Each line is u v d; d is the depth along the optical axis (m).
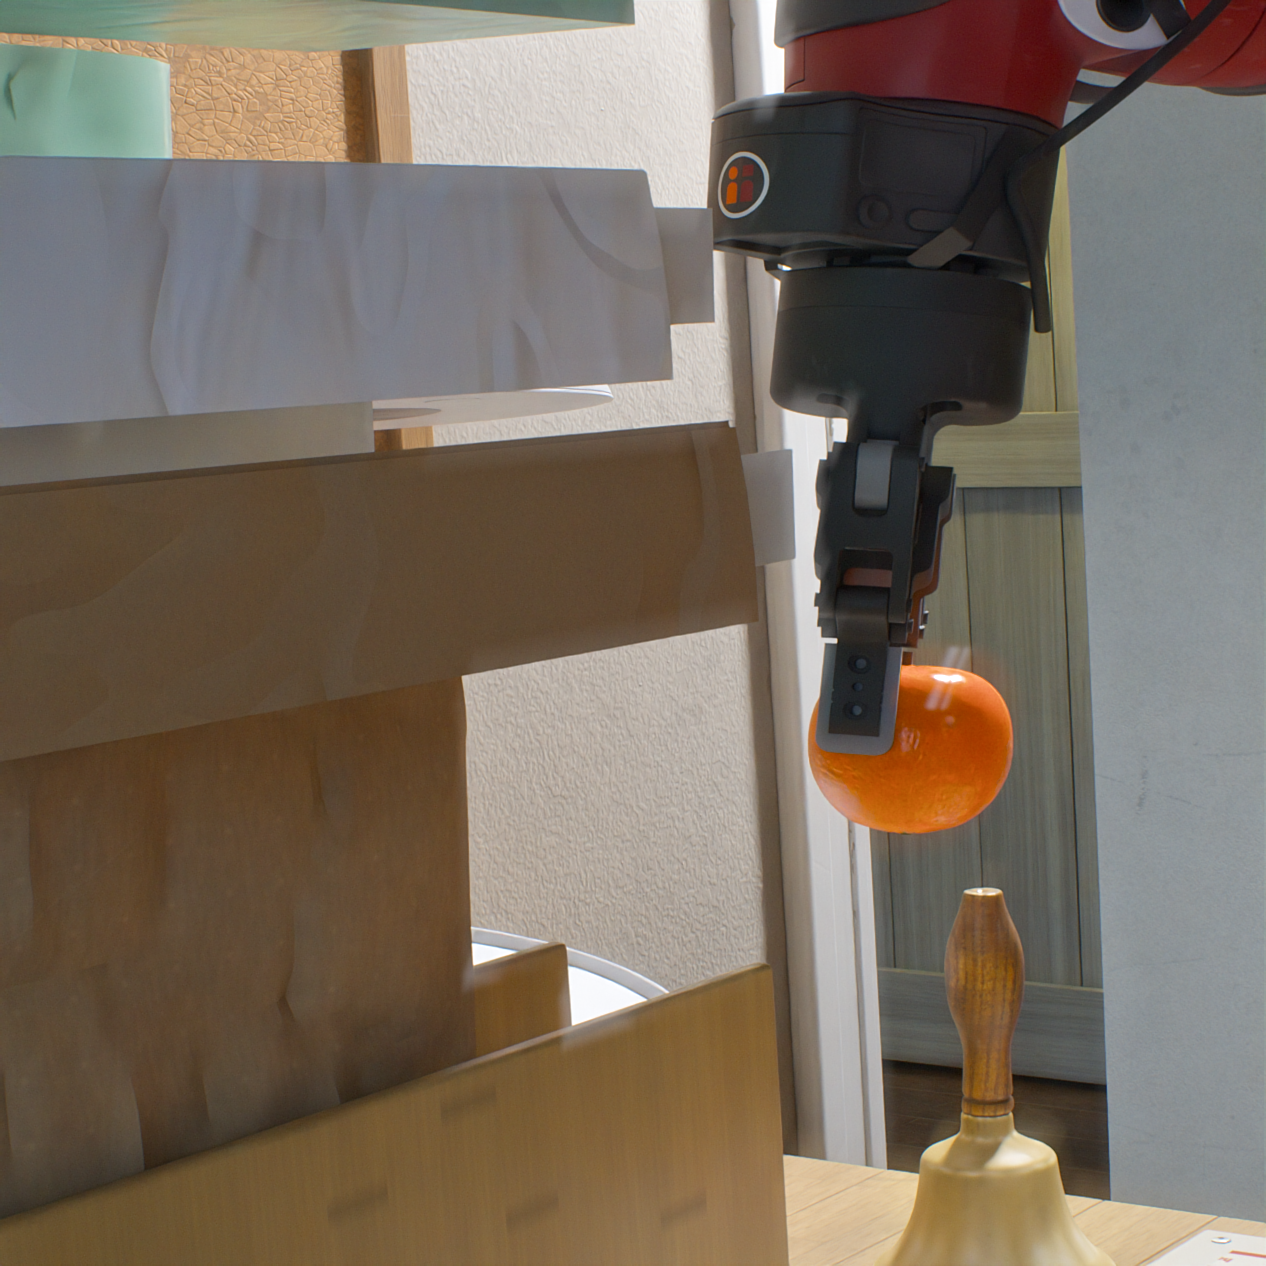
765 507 0.630
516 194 0.625
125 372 0.541
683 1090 0.693
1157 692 2.745
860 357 0.871
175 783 0.573
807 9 0.881
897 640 0.863
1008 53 0.869
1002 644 4.156
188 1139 0.581
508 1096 0.642
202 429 0.649
